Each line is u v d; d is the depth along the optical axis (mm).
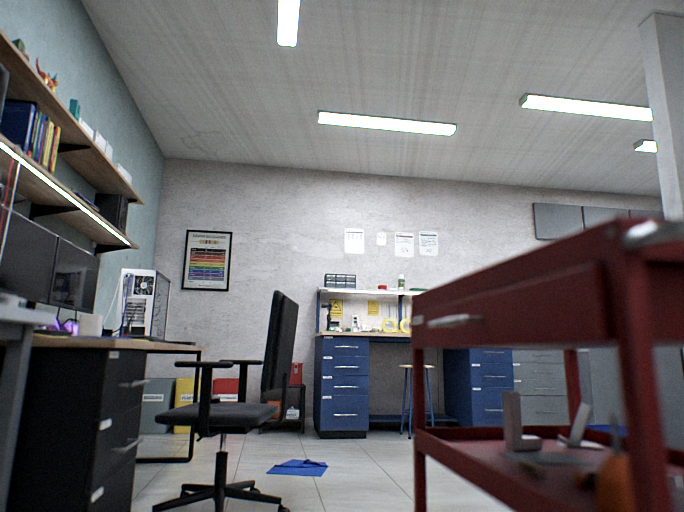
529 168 4889
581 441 1136
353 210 4983
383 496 2315
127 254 3712
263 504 2162
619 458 532
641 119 3850
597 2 2592
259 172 4902
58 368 1221
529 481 762
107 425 1270
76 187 2707
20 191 2046
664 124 2228
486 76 3295
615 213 5457
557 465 879
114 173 2685
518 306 646
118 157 3391
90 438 1199
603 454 987
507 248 5185
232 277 4628
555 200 5414
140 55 3127
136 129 3783
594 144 4315
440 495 2348
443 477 2697
